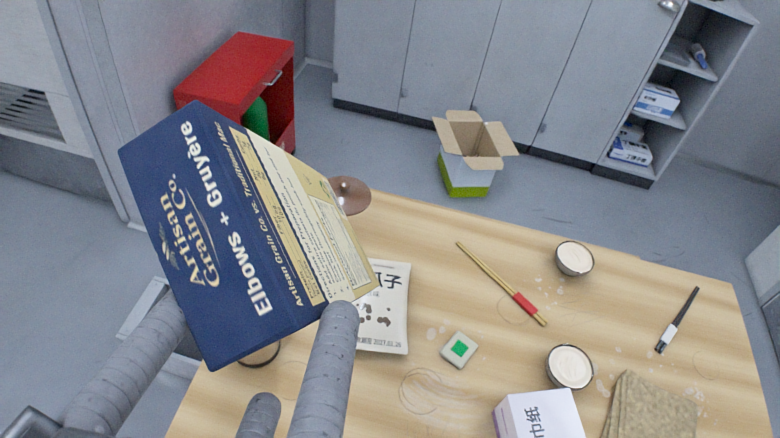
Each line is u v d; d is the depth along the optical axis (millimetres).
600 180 2296
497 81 2054
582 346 754
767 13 1880
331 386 141
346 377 150
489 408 660
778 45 1968
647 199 2250
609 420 659
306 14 2476
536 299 810
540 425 575
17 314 1357
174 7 1307
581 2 1709
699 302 855
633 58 1820
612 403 686
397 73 2137
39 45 1209
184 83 1421
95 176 1628
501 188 2137
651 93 1946
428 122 2343
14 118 1527
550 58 1914
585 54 1862
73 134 1478
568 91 2007
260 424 192
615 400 679
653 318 814
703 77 1810
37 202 1693
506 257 869
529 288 825
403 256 837
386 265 790
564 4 1732
